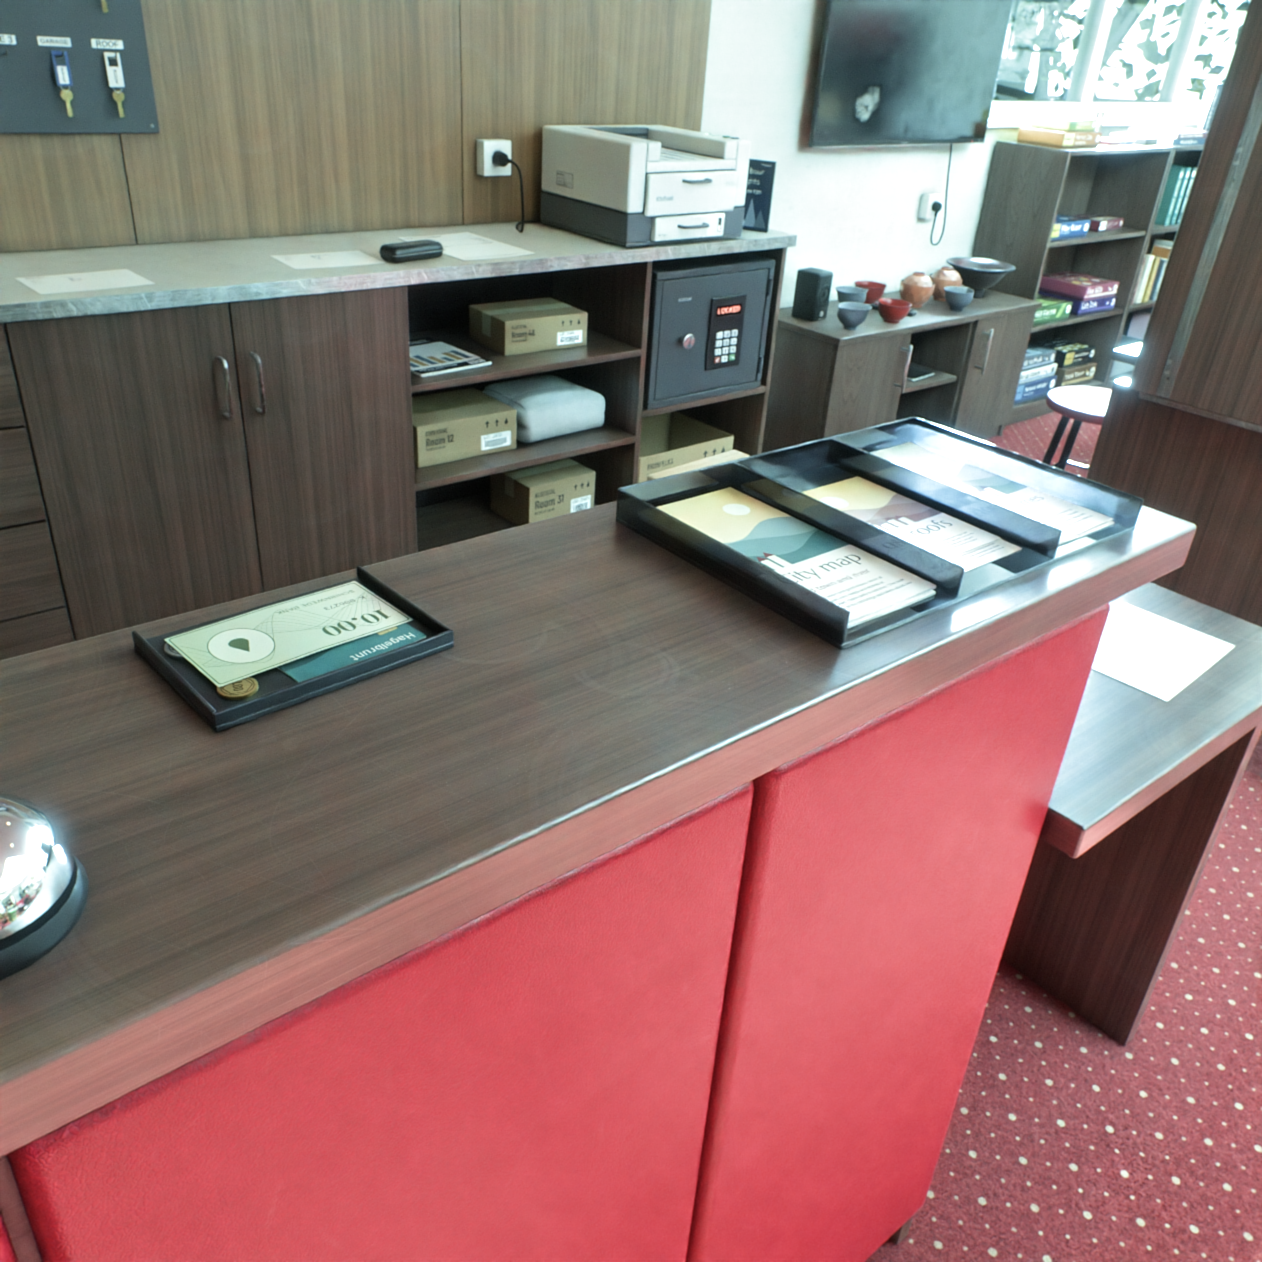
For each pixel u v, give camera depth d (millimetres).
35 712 580
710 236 2963
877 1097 1094
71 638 2285
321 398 2420
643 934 684
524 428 2980
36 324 2001
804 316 3735
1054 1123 1657
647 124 3190
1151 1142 1640
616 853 632
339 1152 579
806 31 3455
